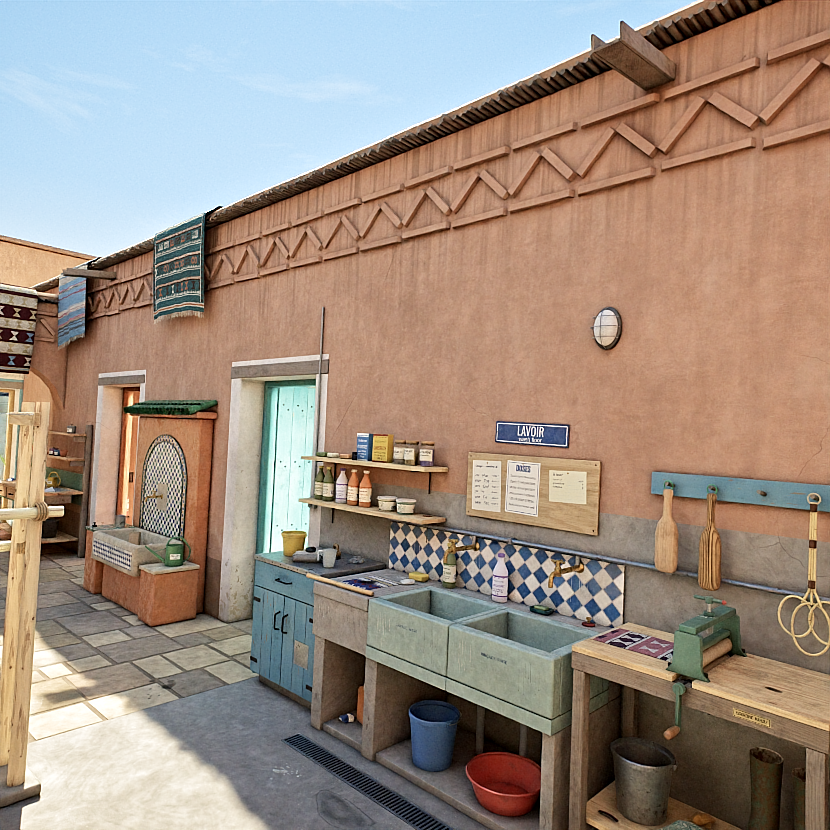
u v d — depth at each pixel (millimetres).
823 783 1922
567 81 3315
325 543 4520
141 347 6903
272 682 4092
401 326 4086
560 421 3235
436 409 3837
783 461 2529
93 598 5979
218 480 5617
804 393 2491
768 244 2607
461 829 2734
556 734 2535
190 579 5435
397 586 3562
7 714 3012
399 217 4151
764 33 2666
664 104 2944
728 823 2506
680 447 2811
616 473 3011
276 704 3861
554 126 3352
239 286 5529
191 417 5602
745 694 2107
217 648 4779
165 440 6071
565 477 3179
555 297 3295
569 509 3156
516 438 3410
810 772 1946
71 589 6263
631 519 2948
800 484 2463
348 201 4480
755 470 2597
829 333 2444
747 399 2631
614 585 2977
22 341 8039
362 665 3771
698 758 2700
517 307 3458
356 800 2907
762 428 2587
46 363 8370
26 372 8100
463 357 3709
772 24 2648
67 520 8228
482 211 3664
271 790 2958
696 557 2740
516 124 3526
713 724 2664
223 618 5435
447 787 2974
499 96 3520
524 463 3353
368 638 3264
